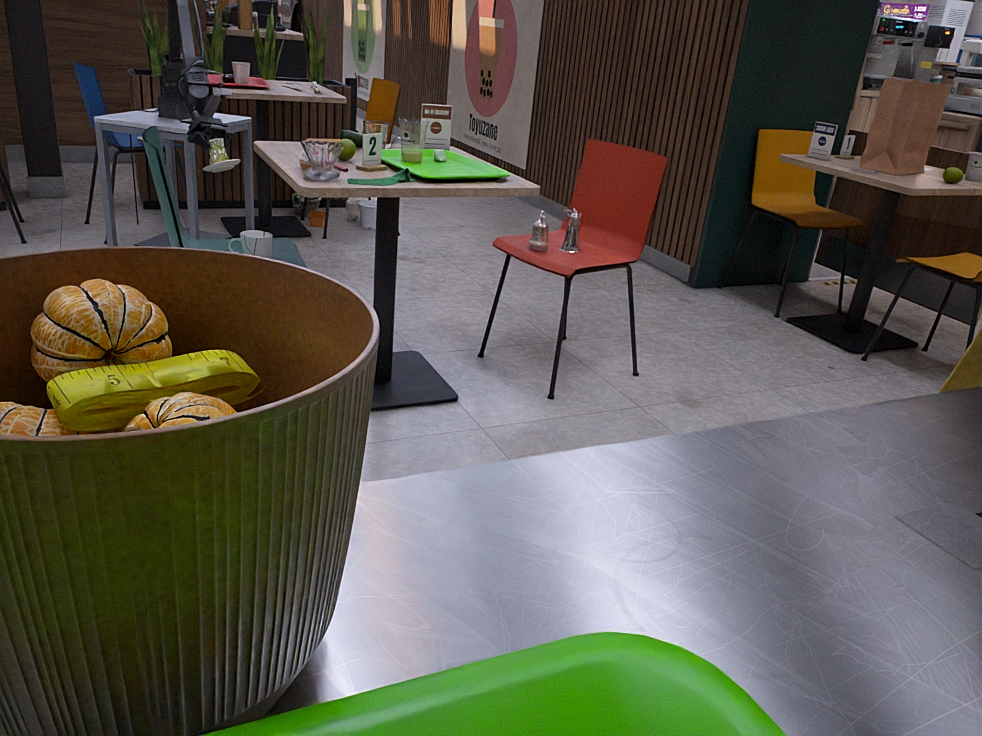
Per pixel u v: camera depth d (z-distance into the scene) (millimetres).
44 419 324
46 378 345
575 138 5007
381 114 4479
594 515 507
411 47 7348
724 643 411
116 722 278
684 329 3550
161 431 227
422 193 2180
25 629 250
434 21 6821
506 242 2854
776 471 581
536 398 2764
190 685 282
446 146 2764
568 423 2614
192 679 281
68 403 322
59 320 338
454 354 3052
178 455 234
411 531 474
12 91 5217
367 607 411
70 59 5278
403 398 2634
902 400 722
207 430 234
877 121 3264
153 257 384
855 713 376
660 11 4160
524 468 552
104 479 228
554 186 5305
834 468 593
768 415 2811
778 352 3394
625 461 574
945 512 547
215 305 395
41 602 245
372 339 303
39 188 4559
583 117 4903
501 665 292
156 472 233
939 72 7579
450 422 2545
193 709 289
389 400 2611
